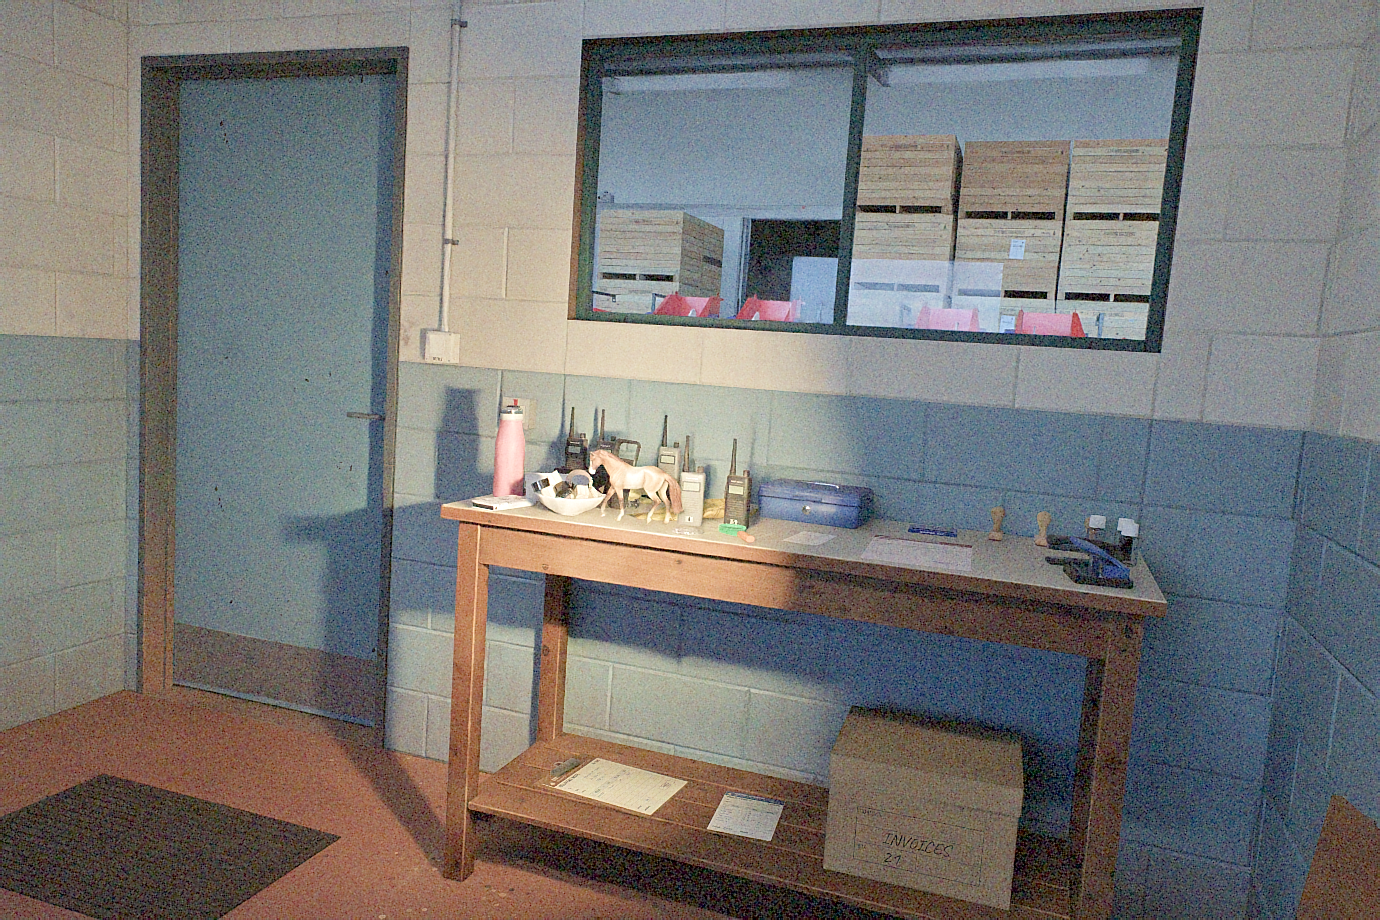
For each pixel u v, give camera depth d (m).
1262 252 2.170
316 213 3.138
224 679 3.413
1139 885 2.354
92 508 3.236
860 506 2.288
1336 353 2.014
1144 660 2.312
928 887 2.066
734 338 2.590
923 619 1.937
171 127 3.267
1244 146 2.168
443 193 2.854
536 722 2.883
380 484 3.135
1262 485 2.203
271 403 3.256
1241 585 2.232
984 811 2.018
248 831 2.511
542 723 2.753
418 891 2.305
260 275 3.231
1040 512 2.257
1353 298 1.941
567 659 2.832
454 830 2.344
